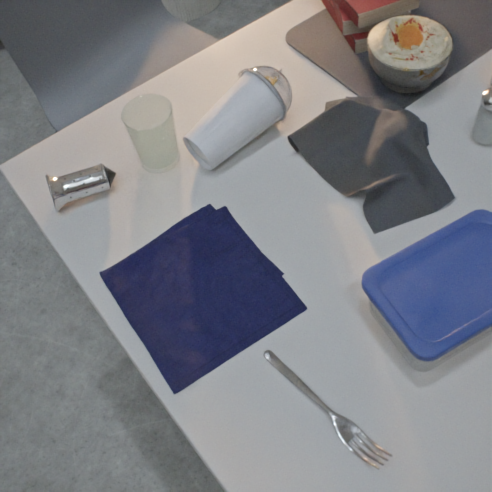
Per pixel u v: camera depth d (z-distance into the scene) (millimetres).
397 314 756
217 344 829
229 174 986
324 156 984
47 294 1793
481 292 762
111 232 948
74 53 1548
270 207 944
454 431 741
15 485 1506
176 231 929
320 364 804
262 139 1019
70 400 1613
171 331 844
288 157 993
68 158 1038
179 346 831
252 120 962
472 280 772
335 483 723
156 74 1586
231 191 968
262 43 1145
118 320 866
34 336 1723
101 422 1573
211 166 965
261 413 777
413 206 919
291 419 769
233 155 1007
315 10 1182
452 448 731
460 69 1059
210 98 1081
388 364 795
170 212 957
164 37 1644
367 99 1037
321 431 757
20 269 1848
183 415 785
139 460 1513
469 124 995
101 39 1582
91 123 1077
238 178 980
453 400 761
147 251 913
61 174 1021
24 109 2217
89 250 934
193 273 890
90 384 1632
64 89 1546
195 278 885
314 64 1102
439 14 1139
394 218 911
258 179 975
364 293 852
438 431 743
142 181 996
